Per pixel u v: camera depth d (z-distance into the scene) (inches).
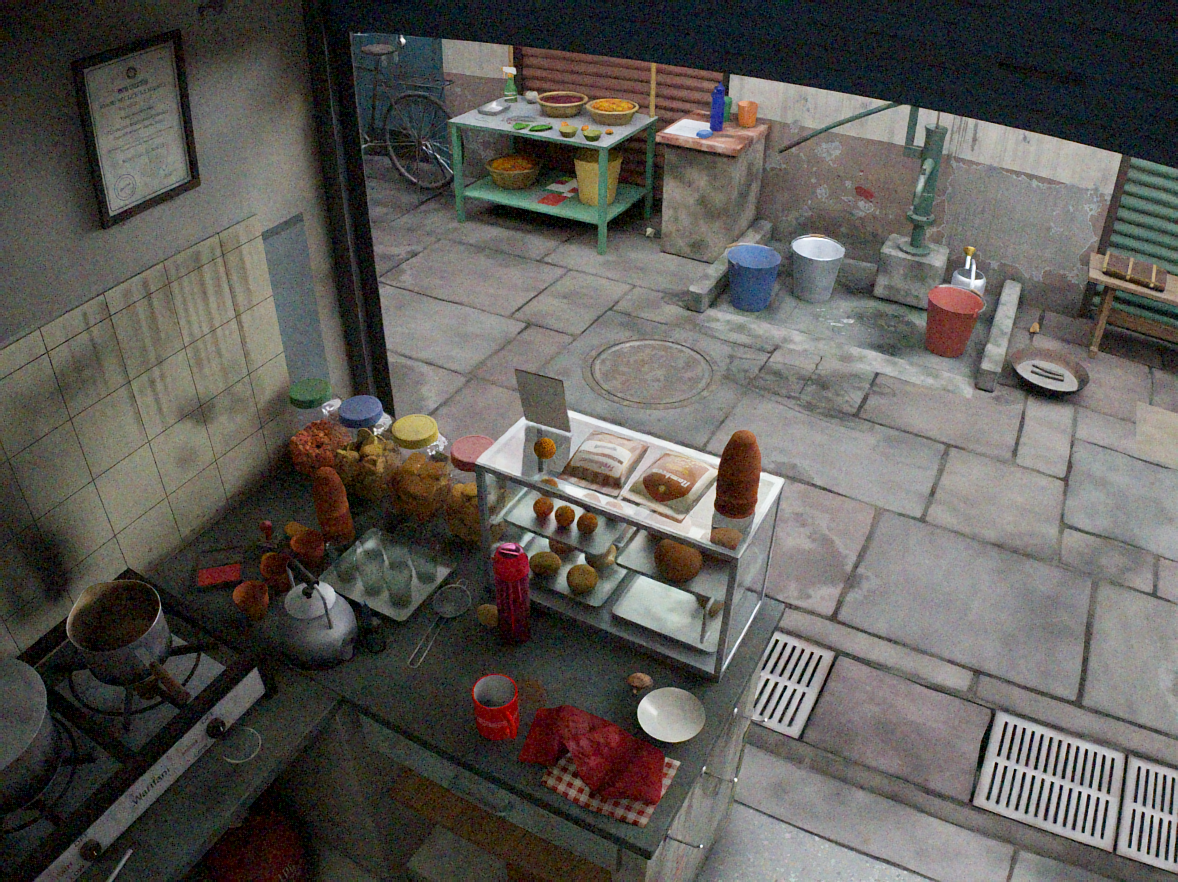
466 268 200.22
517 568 64.76
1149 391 161.20
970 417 153.37
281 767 60.51
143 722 60.95
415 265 201.68
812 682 107.10
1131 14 43.64
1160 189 163.38
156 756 54.76
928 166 167.32
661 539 68.59
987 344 164.64
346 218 82.12
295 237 80.09
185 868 53.40
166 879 51.97
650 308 184.81
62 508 64.71
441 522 81.11
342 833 81.75
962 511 132.85
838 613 116.47
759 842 89.57
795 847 88.90
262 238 76.51
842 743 99.73
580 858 72.11
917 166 185.96
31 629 64.41
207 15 63.57
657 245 210.48
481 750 61.44
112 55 55.98
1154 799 90.22
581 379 162.82
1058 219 175.66
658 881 65.78
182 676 64.67
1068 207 173.27
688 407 155.56
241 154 71.41
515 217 224.21
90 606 60.27
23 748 47.70
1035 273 184.16
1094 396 159.23
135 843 53.27
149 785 54.82
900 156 186.75
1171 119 46.20
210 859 73.44
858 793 94.03
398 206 231.15
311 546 76.77
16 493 60.48
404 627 70.80
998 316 173.40
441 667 67.53
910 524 130.61
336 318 88.52
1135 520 130.11
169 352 70.47
